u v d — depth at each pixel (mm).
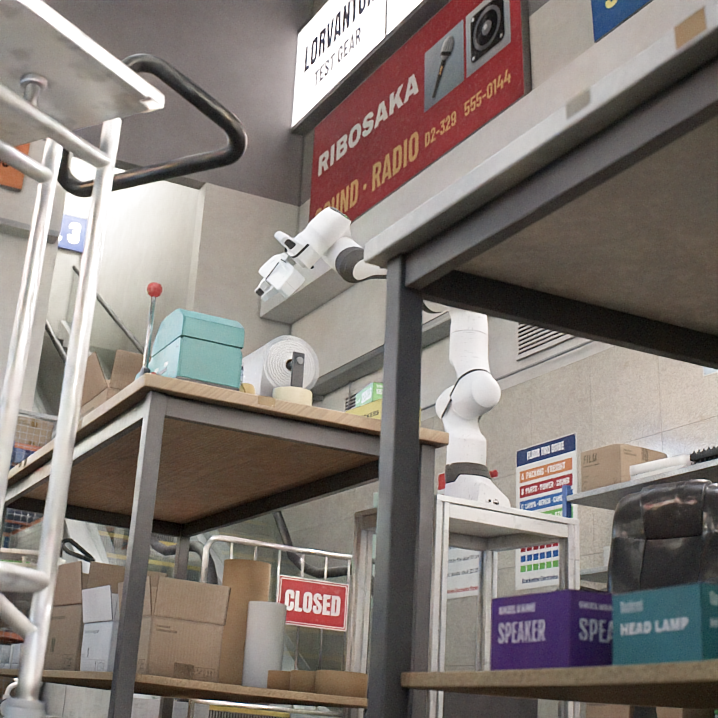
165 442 3060
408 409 1528
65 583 3257
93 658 2867
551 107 7289
